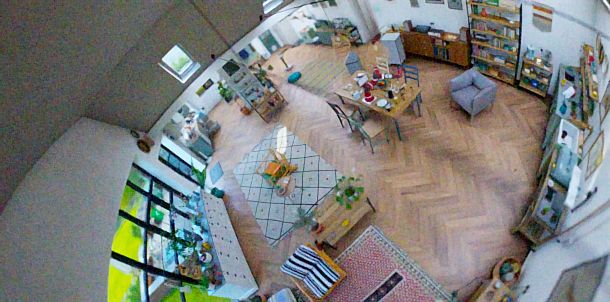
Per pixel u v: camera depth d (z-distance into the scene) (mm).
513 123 2599
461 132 3198
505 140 2583
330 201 3141
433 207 2827
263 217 4489
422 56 4886
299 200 4276
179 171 5805
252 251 4085
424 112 3897
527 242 1624
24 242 559
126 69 2917
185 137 7590
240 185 5565
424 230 2711
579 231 589
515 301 1076
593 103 759
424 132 3652
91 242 1505
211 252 3440
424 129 3687
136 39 2540
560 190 1166
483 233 2152
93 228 1667
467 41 3275
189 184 5171
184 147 6783
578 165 1036
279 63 9624
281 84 7980
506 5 1836
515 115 2628
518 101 2685
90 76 1730
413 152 3558
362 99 3970
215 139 8218
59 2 344
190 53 4128
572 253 560
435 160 3230
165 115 4945
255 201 4909
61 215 1260
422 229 2737
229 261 3554
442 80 4078
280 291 2997
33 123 767
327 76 6593
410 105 4195
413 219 2904
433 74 4325
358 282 2756
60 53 705
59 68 820
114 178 2667
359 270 2867
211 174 6742
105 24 1125
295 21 9208
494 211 2202
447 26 3664
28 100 549
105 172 2524
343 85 4564
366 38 6714
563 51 1350
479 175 470
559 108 1433
